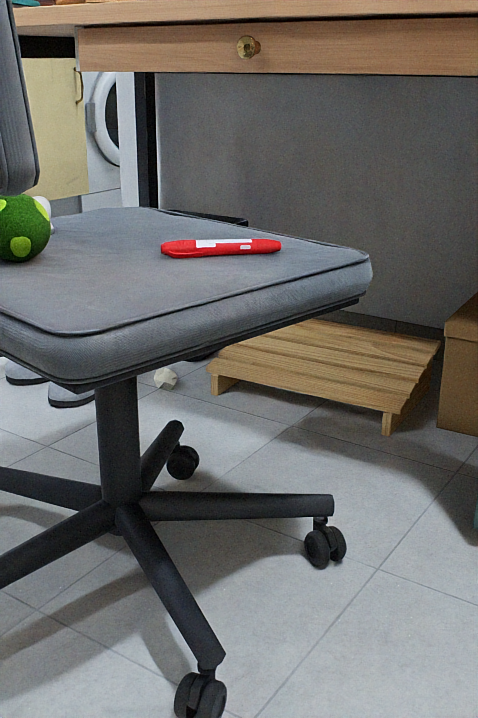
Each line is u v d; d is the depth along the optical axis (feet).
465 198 5.534
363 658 2.994
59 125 10.069
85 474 4.338
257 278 2.577
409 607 3.279
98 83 10.617
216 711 2.652
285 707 2.762
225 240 2.876
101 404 3.137
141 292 2.360
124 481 3.252
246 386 5.531
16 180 1.918
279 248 2.915
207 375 5.723
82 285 2.476
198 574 3.491
